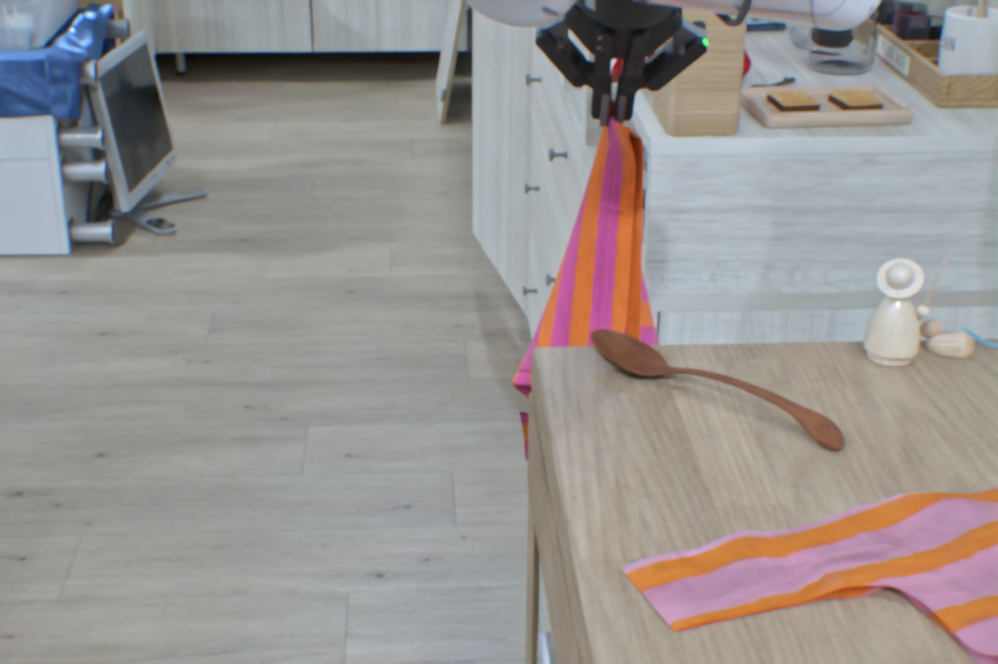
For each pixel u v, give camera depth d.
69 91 3.508
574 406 0.962
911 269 1.002
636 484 0.871
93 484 2.674
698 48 1.065
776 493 0.863
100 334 3.271
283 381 3.065
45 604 2.333
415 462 2.758
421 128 4.751
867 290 1.577
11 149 3.587
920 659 0.719
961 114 1.584
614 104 1.144
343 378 3.081
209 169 4.344
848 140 1.506
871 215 1.542
